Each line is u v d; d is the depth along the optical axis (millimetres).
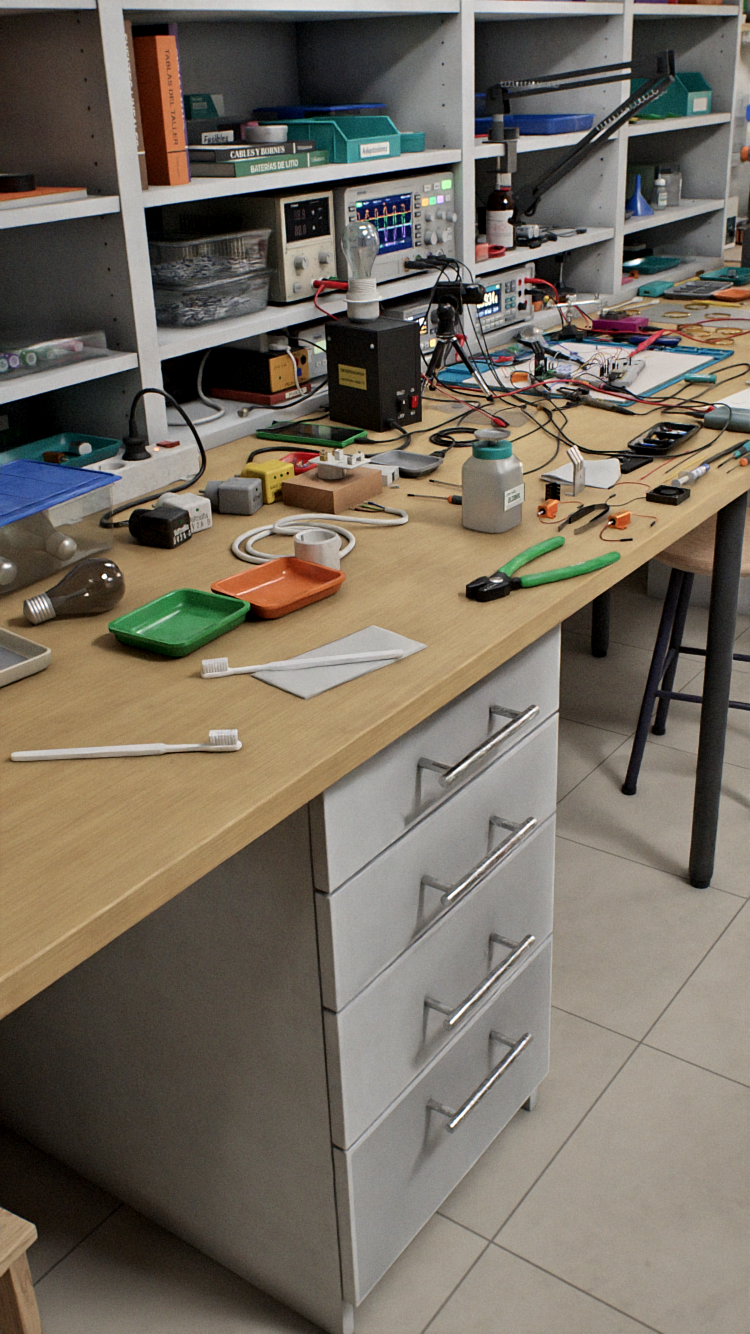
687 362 2201
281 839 1125
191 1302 1430
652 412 1935
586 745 2549
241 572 1328
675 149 3166
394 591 1319
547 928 1532
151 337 1699
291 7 1778
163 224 2044
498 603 1280
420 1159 1388
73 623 1273
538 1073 1613
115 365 1663
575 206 2738
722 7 2891
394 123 2242
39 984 802
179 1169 1448
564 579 1332
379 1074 1267
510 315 2461
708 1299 1410
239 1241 1429
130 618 1236
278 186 1838
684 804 2336
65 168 1642
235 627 1242
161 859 886
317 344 2084
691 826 2269
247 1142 1342
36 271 1744
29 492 1388
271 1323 1402
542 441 1812
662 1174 1569
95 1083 1489
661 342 2335
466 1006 1298
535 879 1471
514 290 2447
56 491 1388
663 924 2018
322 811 1082
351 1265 1317
